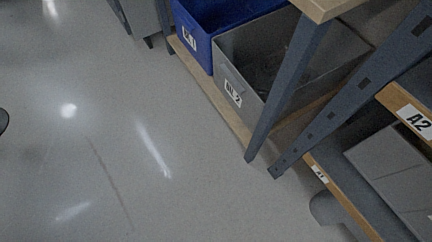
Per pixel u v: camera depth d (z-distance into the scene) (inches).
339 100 14.89
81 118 37.44
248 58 34.36
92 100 39.00
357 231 24.27
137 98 39.10
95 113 37.84
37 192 32.14
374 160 18.21
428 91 11.07
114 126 36.72
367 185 20.22
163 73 41.49
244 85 24.76
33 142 35.60
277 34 33.27
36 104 38.75
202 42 29.81
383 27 26.38
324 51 31.98
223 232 29.61
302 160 33.86
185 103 38.55
